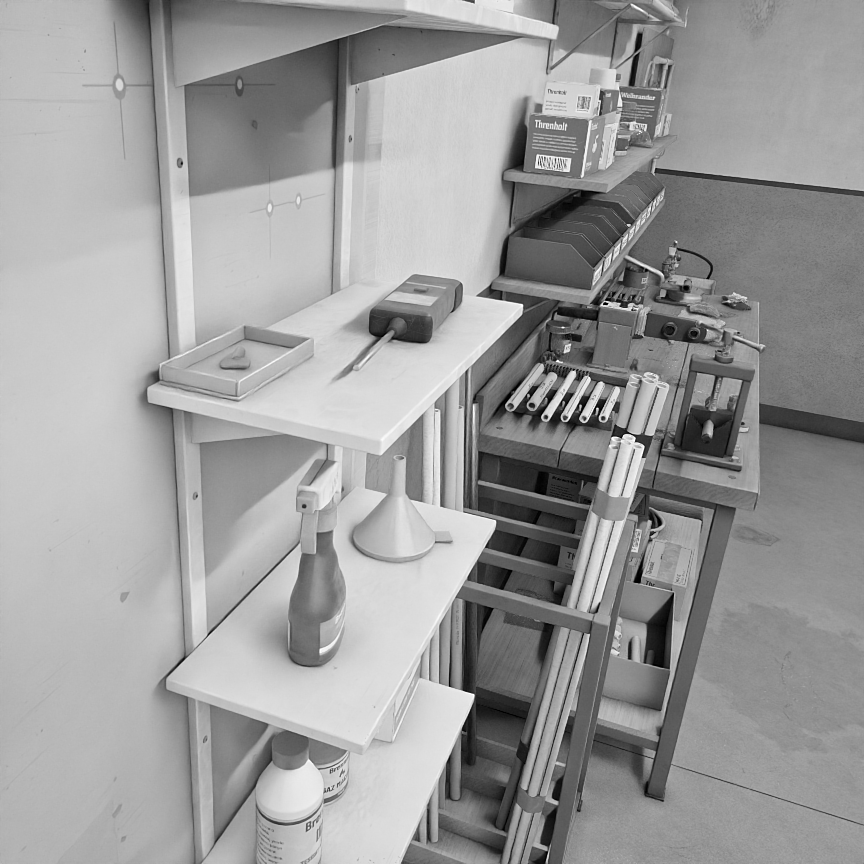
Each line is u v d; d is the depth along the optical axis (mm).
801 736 2371
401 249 1253
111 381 662
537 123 1664
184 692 806
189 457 768
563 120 1644
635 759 2240
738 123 4018
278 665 837
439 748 1154
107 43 586
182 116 659
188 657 838
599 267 1835
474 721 2028
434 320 851
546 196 2157
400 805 1062
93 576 691
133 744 802
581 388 2052
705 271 4311
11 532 594
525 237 1911
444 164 1358
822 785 2213
